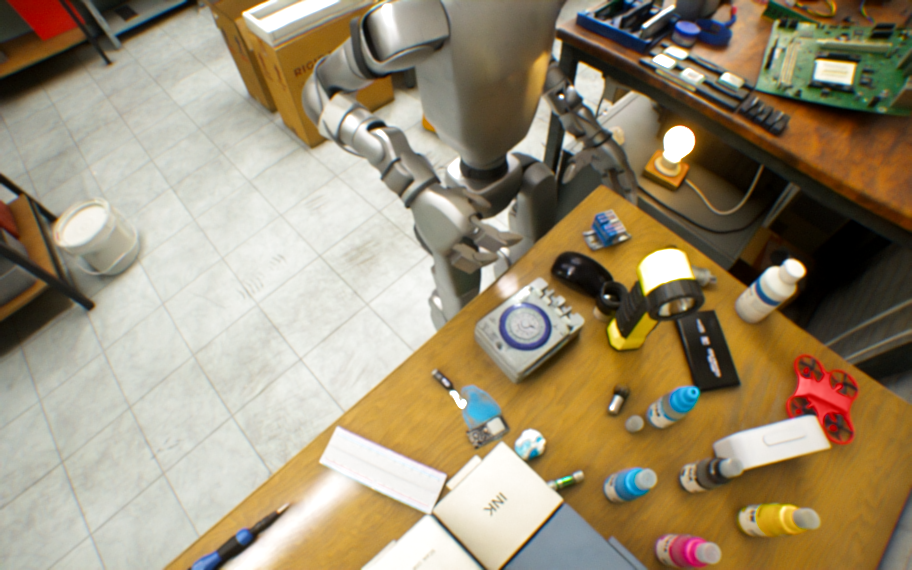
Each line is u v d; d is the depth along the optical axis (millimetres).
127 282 1697
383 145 593
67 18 2486
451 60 536
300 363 1478
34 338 1589
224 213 1843
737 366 612
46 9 2400
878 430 547
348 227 1754
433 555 384
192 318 1591
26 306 1673
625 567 392
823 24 690
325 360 1479
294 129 2017
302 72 1693
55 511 1254
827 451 539
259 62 1793
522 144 1933
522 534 415
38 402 1448
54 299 1681
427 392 628
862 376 587
